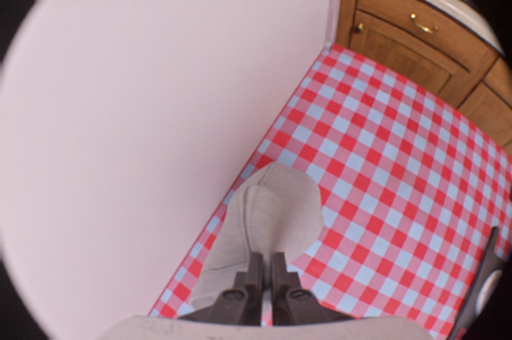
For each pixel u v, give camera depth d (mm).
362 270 375
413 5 526
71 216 157
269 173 263
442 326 290
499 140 632
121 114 168
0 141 78
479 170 387
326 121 483
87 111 137
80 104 129
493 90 525
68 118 124
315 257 398
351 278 374
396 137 449
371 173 433
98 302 229
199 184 347
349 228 406
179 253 399
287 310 82
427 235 372
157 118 208
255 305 89
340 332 52
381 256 378
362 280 369
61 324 166
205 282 146
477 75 548
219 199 446
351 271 378
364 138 459
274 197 158
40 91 95
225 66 259
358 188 428
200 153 308
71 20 90
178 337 50
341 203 424
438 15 486
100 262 212
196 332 54
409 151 435
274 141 483
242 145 417
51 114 110
